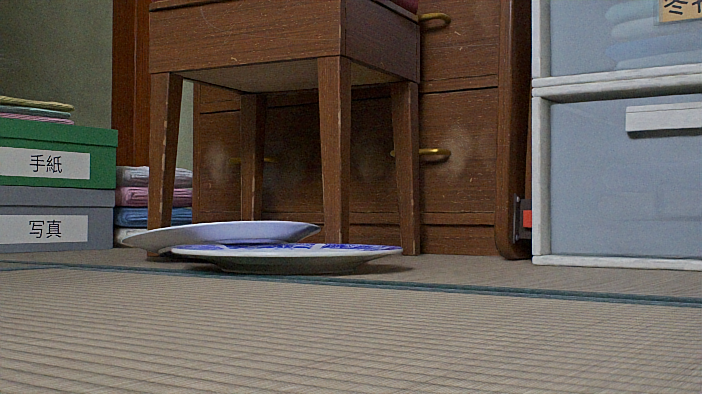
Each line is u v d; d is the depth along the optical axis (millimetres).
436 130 1350
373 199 1414
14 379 317
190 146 2150
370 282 772
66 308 558
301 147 1504
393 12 1242
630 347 401
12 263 1057
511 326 476
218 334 439
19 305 576
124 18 2240
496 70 1293
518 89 1166
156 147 1236
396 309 561
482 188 1302
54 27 2057
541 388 304
